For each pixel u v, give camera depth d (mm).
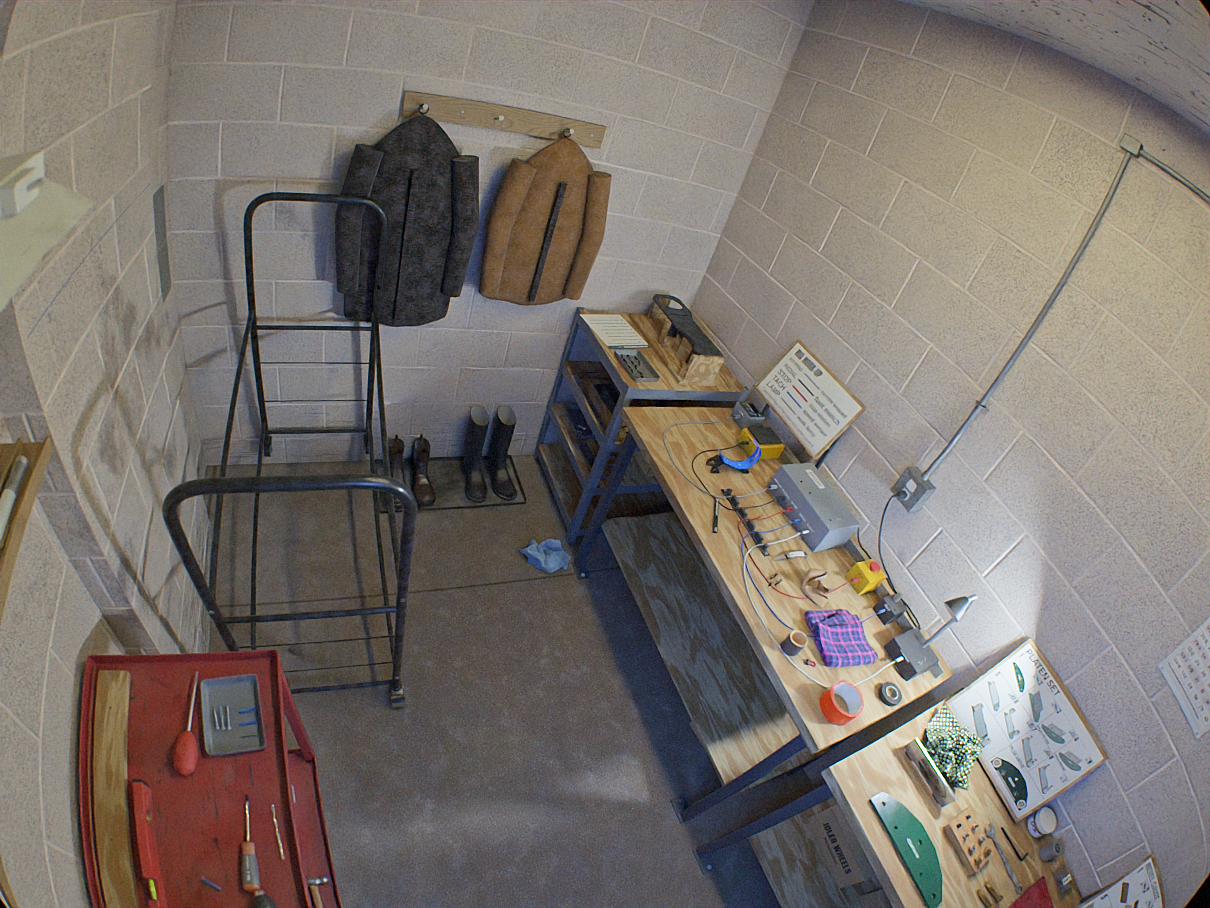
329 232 1877
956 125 1383
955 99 1365
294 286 1959
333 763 1601
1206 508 820
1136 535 1001
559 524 2744
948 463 1539
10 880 270
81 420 845
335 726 1701
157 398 1355
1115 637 1027
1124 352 1025
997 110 1245
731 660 2044
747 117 2110
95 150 753
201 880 673
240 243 1758
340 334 2178
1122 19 560
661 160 2141
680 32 1775
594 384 2566
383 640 2013
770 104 2094
